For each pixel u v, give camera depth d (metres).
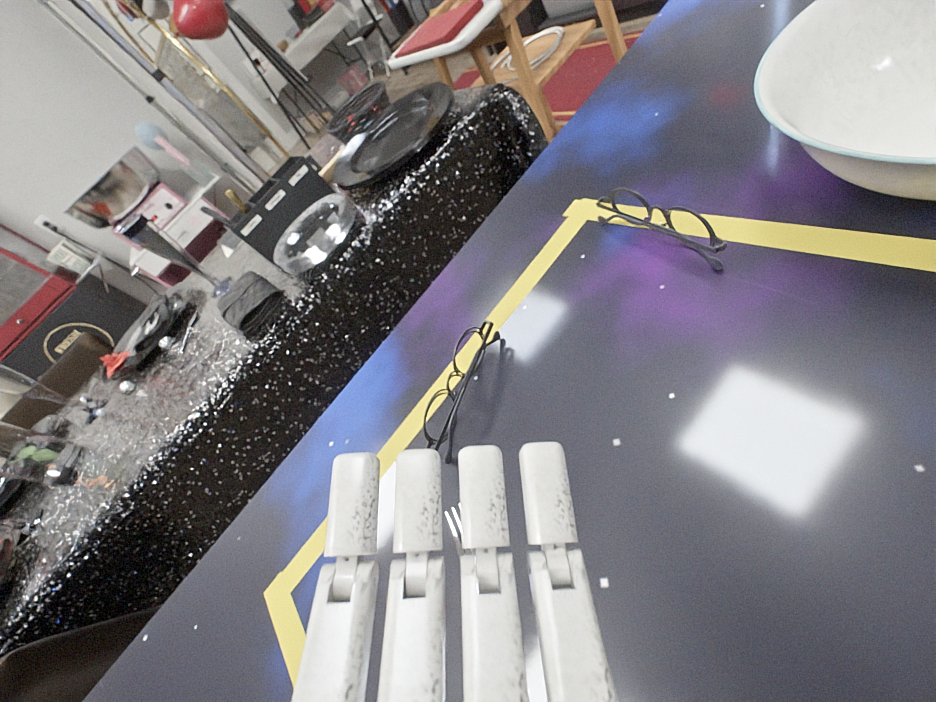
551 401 0.334
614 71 0.569
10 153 2.100
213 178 2.305
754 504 0.230
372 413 0.439
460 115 0.801
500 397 0.363
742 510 0.232
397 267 0.799
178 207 2.229
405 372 0.448
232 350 0.750
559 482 0.118
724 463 0.249
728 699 0.195
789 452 0.235
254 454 0.762
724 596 0.216
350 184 0.820
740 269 0.312
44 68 2.064
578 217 0.440
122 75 2.729
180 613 0.423
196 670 0.372
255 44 2.993
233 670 0.351
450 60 3.588
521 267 0.444
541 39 1.275
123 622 0.591
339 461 0.121
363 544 0.111
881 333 0.244
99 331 2.223
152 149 2.431
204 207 0.750
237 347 0.745
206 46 4.208
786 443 0.238
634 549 0.248
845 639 0.187
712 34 0.497
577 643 0.095
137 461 0.700
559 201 0.473
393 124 0.938
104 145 2.300
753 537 0.223
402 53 1.120
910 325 0.238
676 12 0.570
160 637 0.419
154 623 0.436
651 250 0.366
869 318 0.251
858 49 0.316
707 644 0.209
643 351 0.316
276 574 0.385
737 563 0.220
